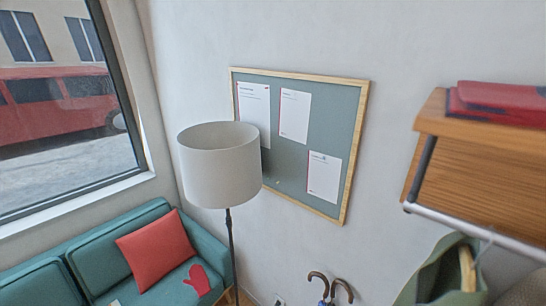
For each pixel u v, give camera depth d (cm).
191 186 85.8
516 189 54.1
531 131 26.6
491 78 51.9
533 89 41.8
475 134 28.8
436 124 31.1
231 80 103.8
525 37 47.1
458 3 51.3
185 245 159.4
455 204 62.9
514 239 35.6
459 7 51.3
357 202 85.5
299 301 134.3
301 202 102.6
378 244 85.8
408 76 61.5
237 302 141.3
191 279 148.3
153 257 144.1
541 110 26.8
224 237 170.7
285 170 102.2
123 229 144.1
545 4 44.4
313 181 93.7
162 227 152.4
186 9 110.5
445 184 62.7
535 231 54.7
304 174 95.7
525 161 51.5
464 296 36.3
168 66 139.2
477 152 56.0
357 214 87.3
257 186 95.7
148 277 141.4
